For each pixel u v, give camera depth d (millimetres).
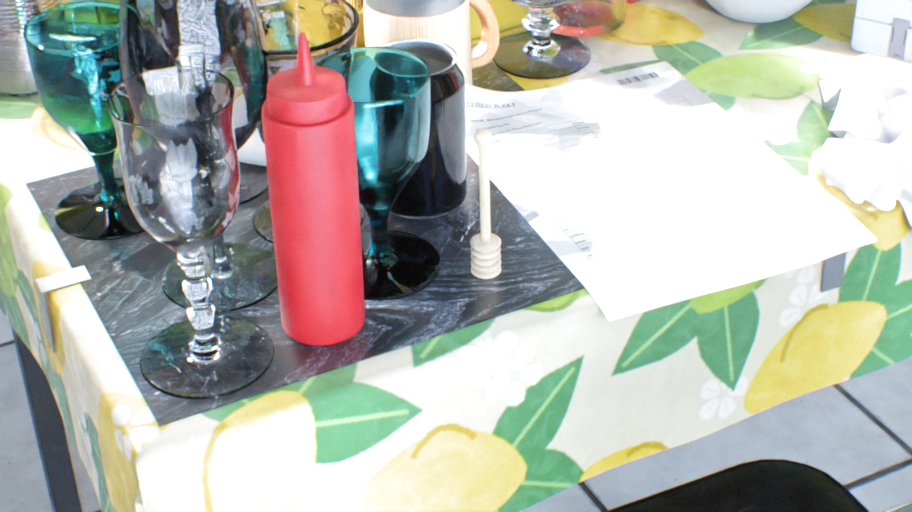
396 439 1022
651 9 1416
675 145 1219
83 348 1028
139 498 951
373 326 1037
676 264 1086
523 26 1381
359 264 1007
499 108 1267
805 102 1270
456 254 1103
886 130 1213
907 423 2082
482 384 1034
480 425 1049
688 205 1148
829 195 1156
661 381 1115
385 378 998
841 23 1384
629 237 1114
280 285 1011
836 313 1162
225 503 980
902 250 1160
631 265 1086
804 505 1311
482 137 1021
